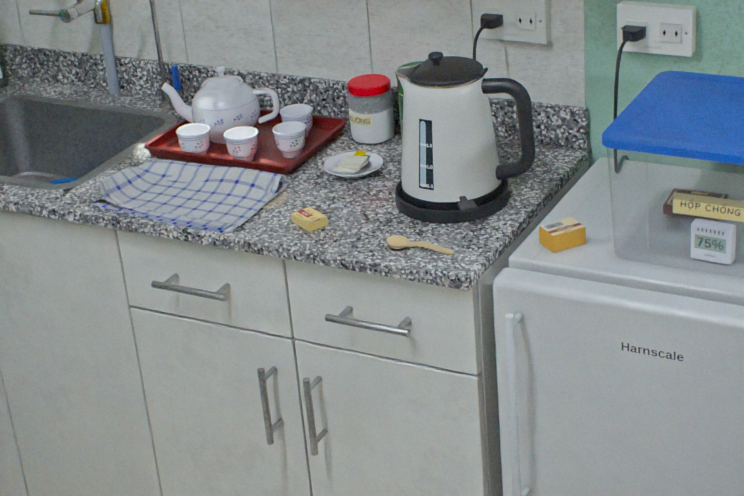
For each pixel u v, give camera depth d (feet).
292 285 7.615
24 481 9.403
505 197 7.615
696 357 6.632
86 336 8.527
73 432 8.956
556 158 8.125
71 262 8.318
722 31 7.600
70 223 8.186
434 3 8.311
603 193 7.681
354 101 8.423
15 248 8.487
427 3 8.332
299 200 7.909
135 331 8.316
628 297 6.718
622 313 6.715
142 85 9.527
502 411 7.292
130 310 8.287
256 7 8.895
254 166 8.255
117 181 8.077
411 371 7.489
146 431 8.639
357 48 8.682
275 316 7.764
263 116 8.698
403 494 7.885
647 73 7.896
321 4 8.668
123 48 9.524
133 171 8.232
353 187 8.001
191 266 7.894
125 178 8.134
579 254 7.101
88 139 9.526
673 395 6.777
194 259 7.861
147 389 8.478
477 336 7.230
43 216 8.145
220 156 8.501
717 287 6.707
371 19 8.551
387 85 8.400
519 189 7.807
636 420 6.935
